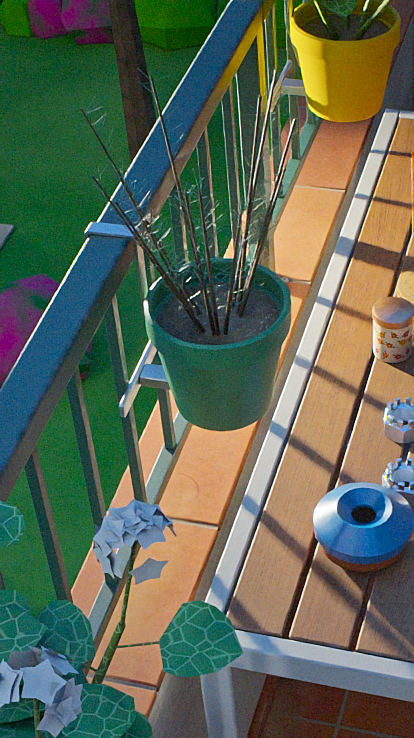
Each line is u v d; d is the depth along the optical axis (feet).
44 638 3.024
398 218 6.048
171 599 5.136
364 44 5.423
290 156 7.076
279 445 5.150
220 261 4.475
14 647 2.938
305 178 6.921
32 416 3.711
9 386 3.791
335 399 5.284
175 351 4.246
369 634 4.511
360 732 7.071
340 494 4.689
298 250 6.506
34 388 3.773
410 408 5.104
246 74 5.484
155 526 2.675
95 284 4.063
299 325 6.288
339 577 4.687
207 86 4.804
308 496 4.955
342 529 4.591
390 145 6.553
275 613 4.612
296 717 7.177
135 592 5.177
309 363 5.446
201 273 4.042
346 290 5.731
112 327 4.408
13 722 2.951
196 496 5.477
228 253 6.544
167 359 4.355
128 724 2.863
